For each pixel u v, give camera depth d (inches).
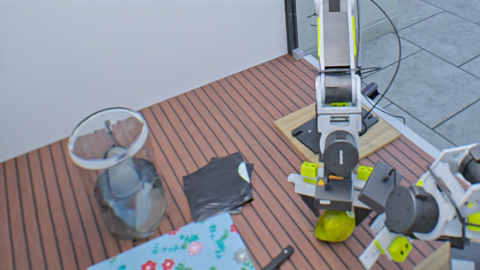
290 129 46.92
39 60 43.13
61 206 39.49
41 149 46.08
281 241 35.75
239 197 39.00
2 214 38.85
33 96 44.06
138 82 50.09
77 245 35.95
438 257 33.50
